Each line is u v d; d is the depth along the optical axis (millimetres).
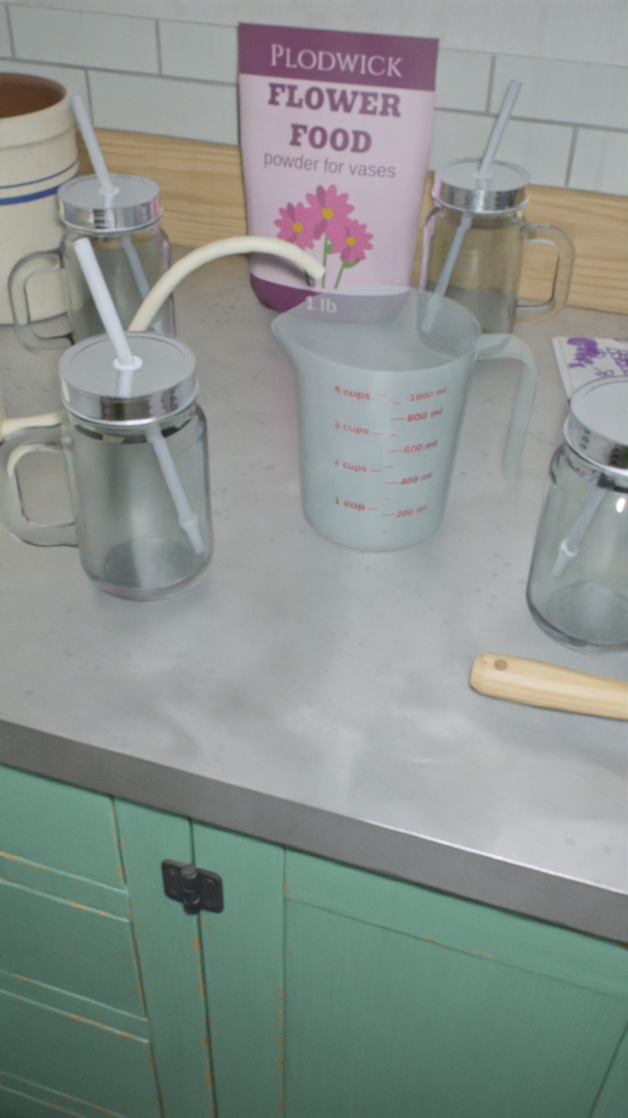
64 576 653
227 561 668
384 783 533
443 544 686
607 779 538
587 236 920
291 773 537
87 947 750
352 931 640
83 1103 933
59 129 842
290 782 532
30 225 864
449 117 910
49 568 659
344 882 602
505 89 882
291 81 836
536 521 708
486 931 588
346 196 861
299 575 659
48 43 982
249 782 532
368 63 815
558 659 605
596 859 501
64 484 729
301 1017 725
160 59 958
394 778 536
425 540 689
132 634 614
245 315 936
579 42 851
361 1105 777
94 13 953
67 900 721
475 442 782
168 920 691
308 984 695
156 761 541
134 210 744
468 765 543
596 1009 609
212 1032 769
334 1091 777
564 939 570
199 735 555
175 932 697
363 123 836
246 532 692
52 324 915
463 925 591
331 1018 713
